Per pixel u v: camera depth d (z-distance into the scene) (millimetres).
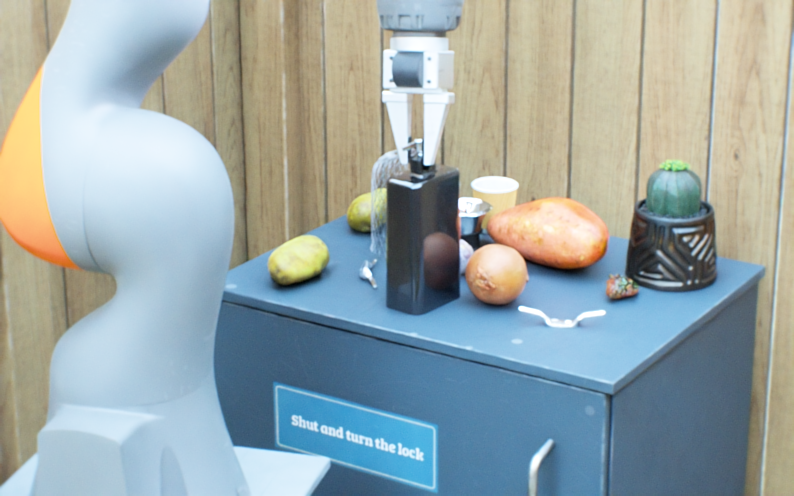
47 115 1845
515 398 2127
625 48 2487
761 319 2495
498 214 2438
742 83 2410
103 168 1812
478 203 2475
